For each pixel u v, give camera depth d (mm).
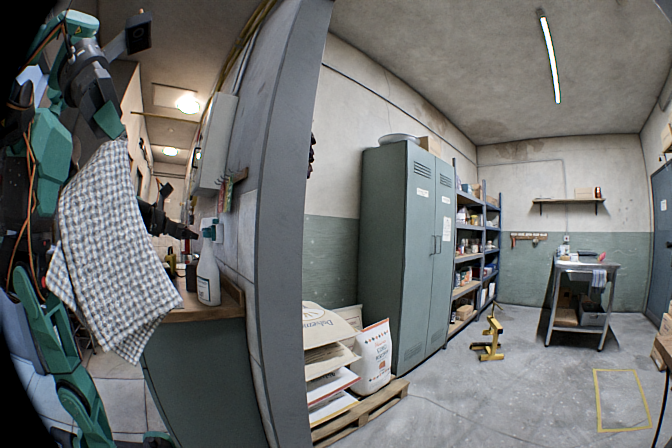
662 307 1122
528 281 3257
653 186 1608
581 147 2662
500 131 3255
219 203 859
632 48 691
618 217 2226
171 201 5101
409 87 2416
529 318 2679
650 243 1757
